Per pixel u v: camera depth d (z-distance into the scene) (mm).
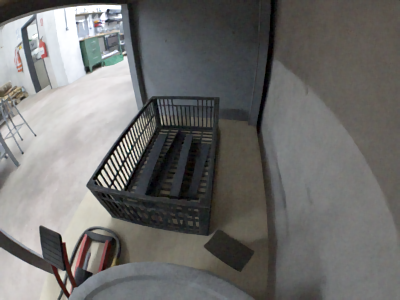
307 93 315
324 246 182
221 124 820
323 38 210
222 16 530
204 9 520
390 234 64
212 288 135
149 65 725
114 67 3168
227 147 687
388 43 63
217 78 722
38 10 157
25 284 251
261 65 607
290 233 322
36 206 623
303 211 288
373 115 120
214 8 511
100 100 1679
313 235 225
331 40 186
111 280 134
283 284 262
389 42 61
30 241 451
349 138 173
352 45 135
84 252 335
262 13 461
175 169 603
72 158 943
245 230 417
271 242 429
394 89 76
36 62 2653
